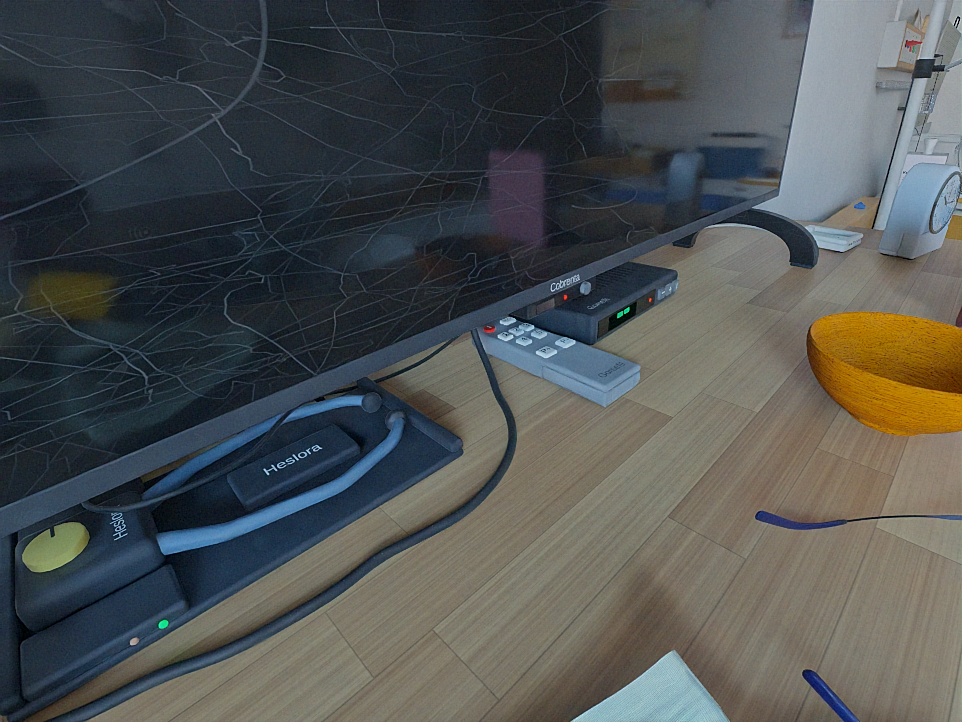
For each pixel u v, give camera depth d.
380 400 0.343
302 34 0.199
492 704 0.179
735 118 0.512
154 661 0.199
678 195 0.473
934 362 0.323
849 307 0.483
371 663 0.195
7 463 0.173
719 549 0.235
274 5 0.188
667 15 0.371
